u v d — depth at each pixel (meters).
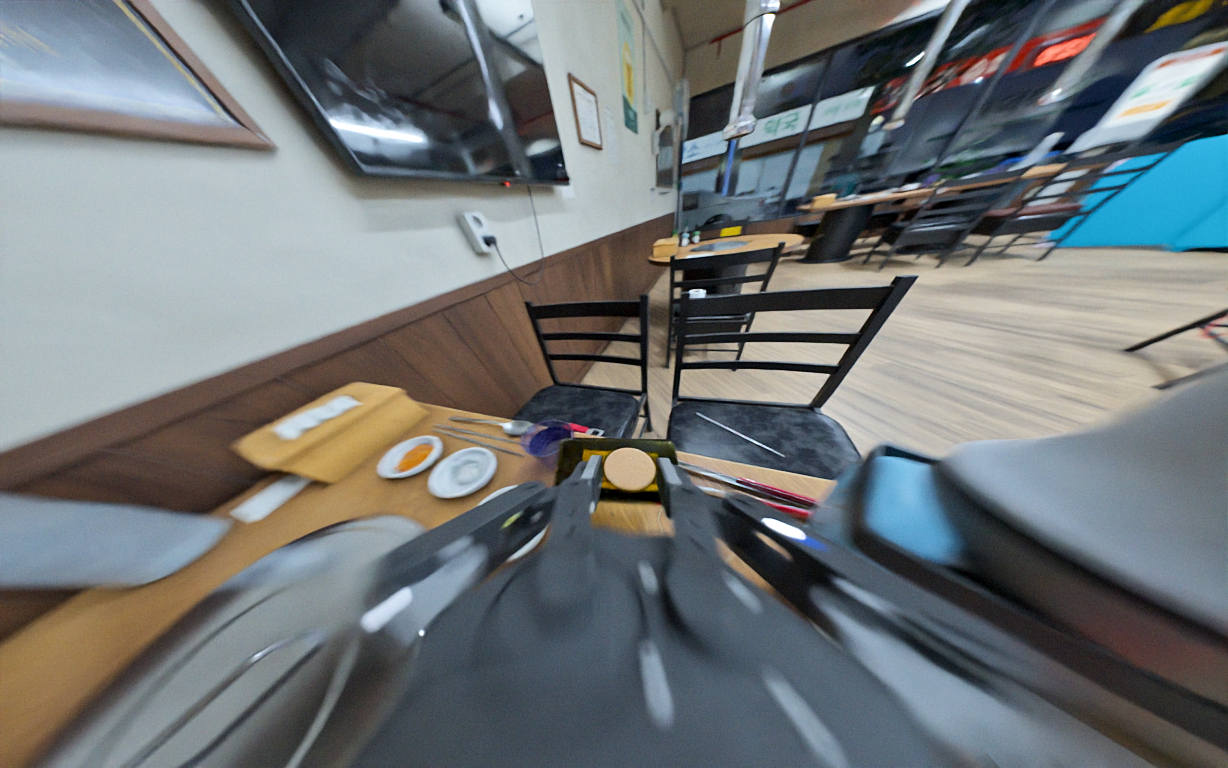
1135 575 0.060
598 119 1.294
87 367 0.303
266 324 0.422
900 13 2.296
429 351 0.690
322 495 0.379
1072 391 0.979
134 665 0.229
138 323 0.326
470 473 0.349
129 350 0.324
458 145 0.598
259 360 0.419
